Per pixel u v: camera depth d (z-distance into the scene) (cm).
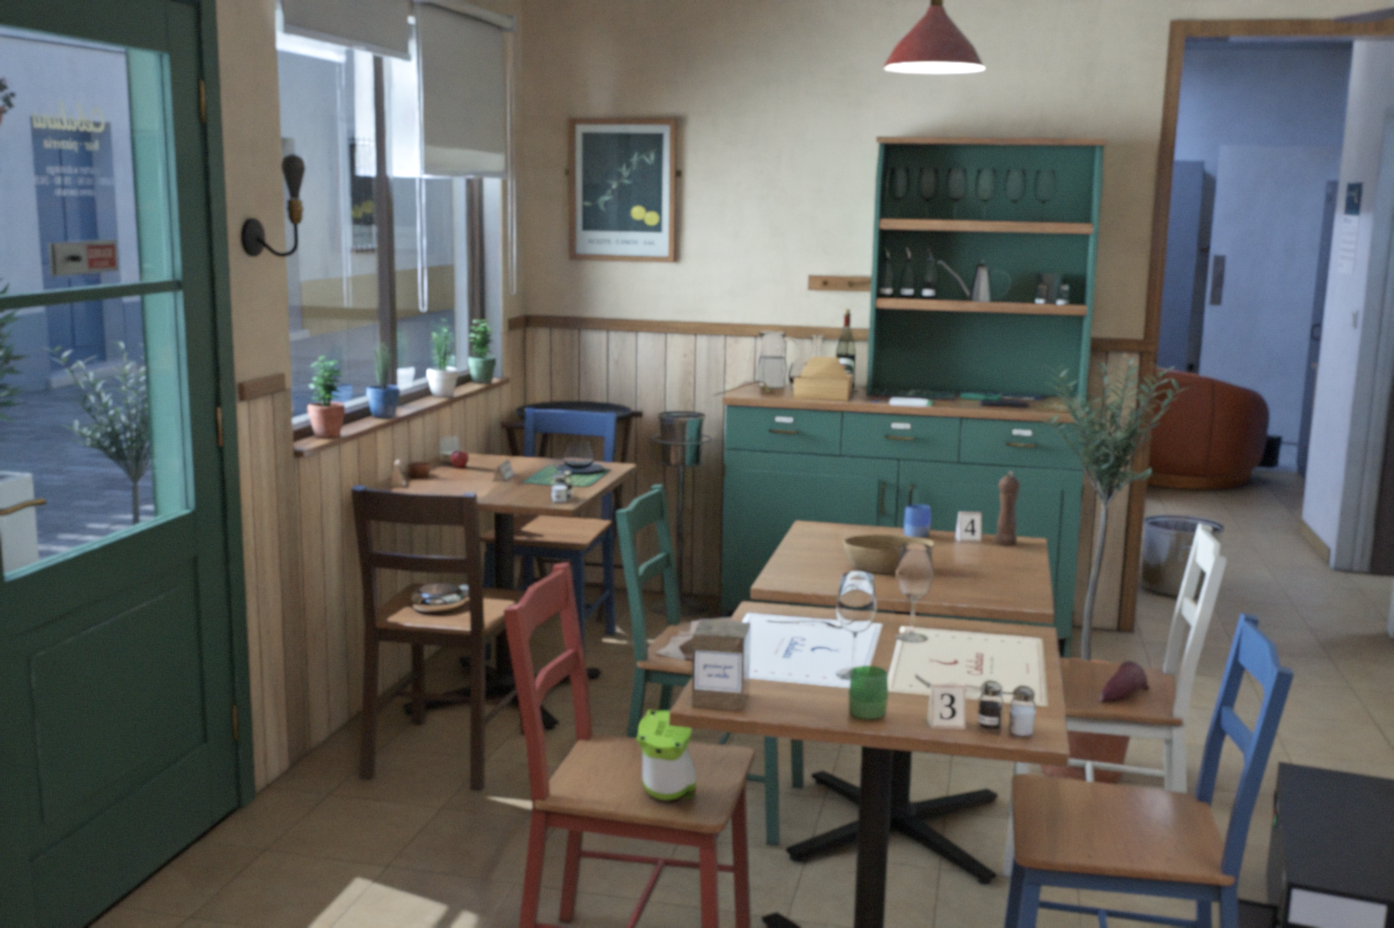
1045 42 496.8
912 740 234.6
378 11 413.0
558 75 538.5
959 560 349.0
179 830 339.2
